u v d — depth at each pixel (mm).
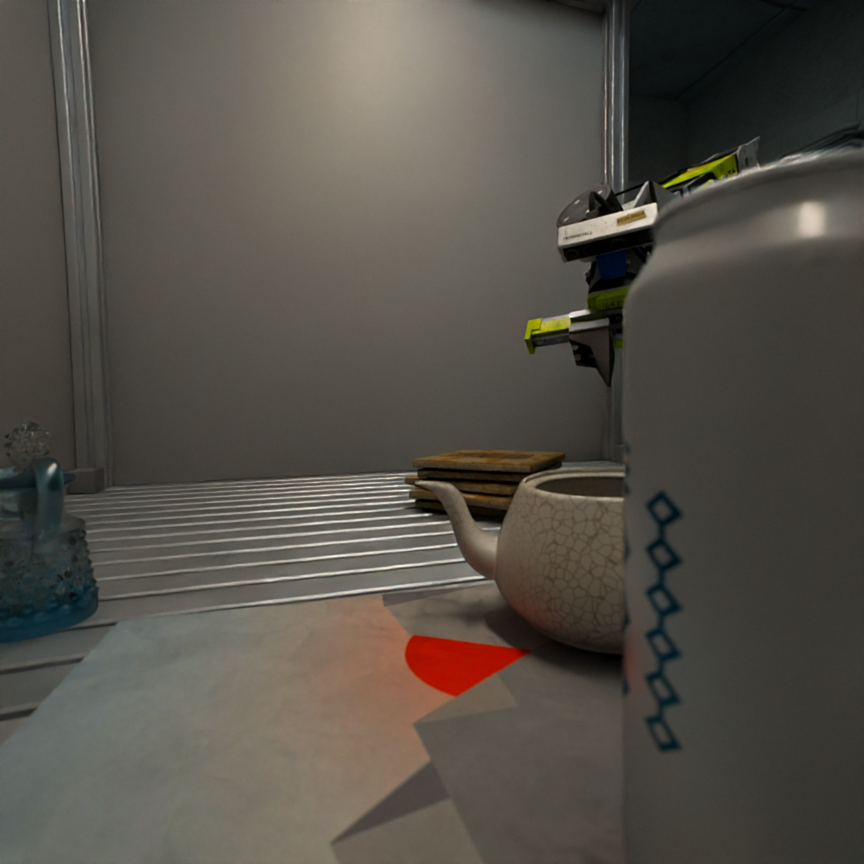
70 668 251
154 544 475
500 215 1024
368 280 953
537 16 1029
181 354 868
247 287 894
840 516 88
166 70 845
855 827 90
